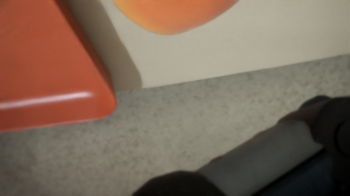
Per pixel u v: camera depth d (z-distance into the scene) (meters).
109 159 0.369
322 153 0.097
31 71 0.357
